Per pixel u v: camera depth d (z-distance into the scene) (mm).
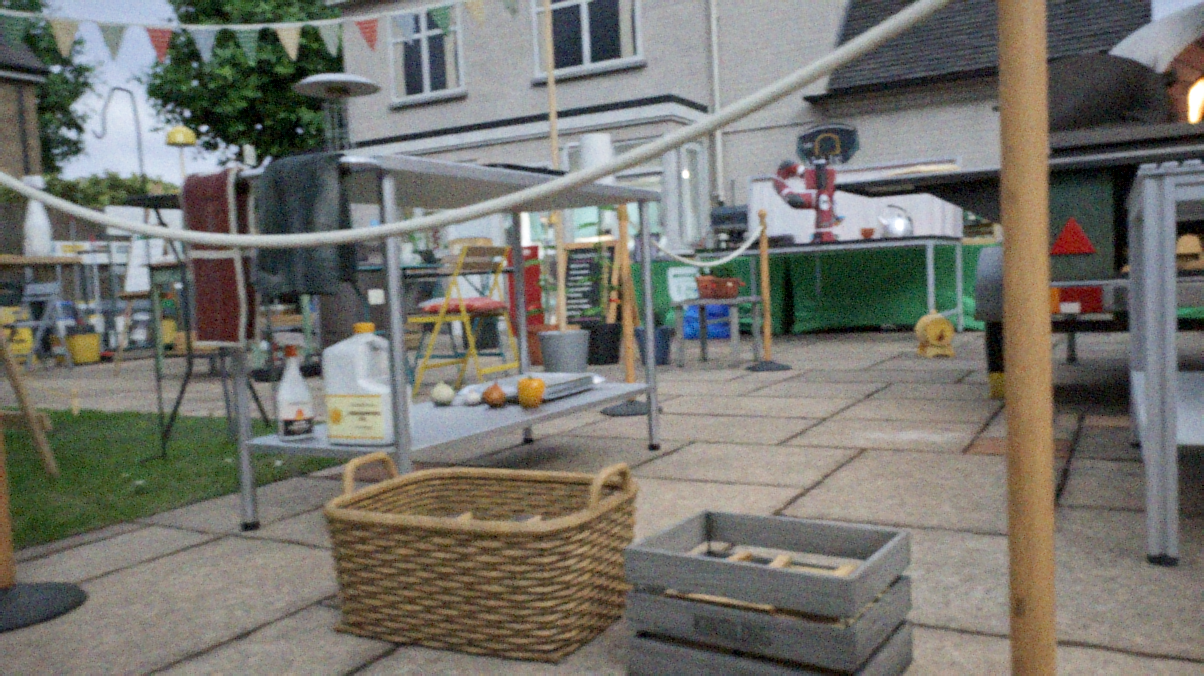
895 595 1329
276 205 2072
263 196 2050
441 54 13885
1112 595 1638
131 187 12831
